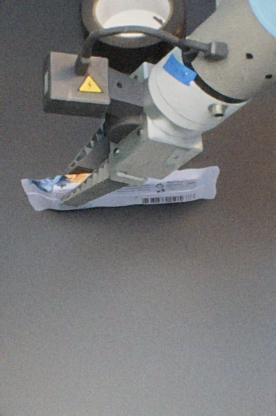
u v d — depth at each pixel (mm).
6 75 947
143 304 823
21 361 804
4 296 833
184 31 935
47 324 818
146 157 721
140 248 849
